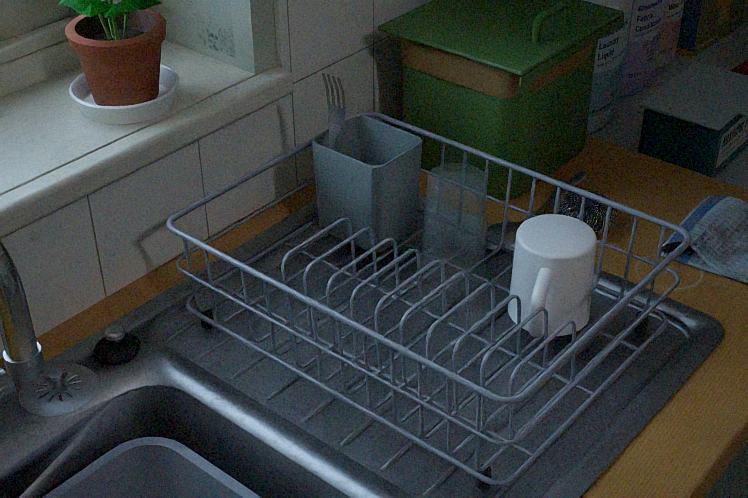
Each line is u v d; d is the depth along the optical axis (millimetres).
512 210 1298
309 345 1102
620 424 988
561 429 959
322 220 1216
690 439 975
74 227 1091
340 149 1216
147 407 1052
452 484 943
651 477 937
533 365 1038
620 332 1074
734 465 1156
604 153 1412
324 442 972
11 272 684
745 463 1198
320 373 1005
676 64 1778
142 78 1120
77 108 1159
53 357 1079
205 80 1213
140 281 1185
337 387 1049
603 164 1388
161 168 1156
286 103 1276
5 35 1183
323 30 1280
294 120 1299
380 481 932
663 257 1214
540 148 1314
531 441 986
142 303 1152
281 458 966
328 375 1064
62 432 988
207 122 1153
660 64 1757
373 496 918
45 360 1075
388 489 925
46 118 1140
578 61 1302
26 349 711
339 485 929
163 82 1190
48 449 981
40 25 1213
